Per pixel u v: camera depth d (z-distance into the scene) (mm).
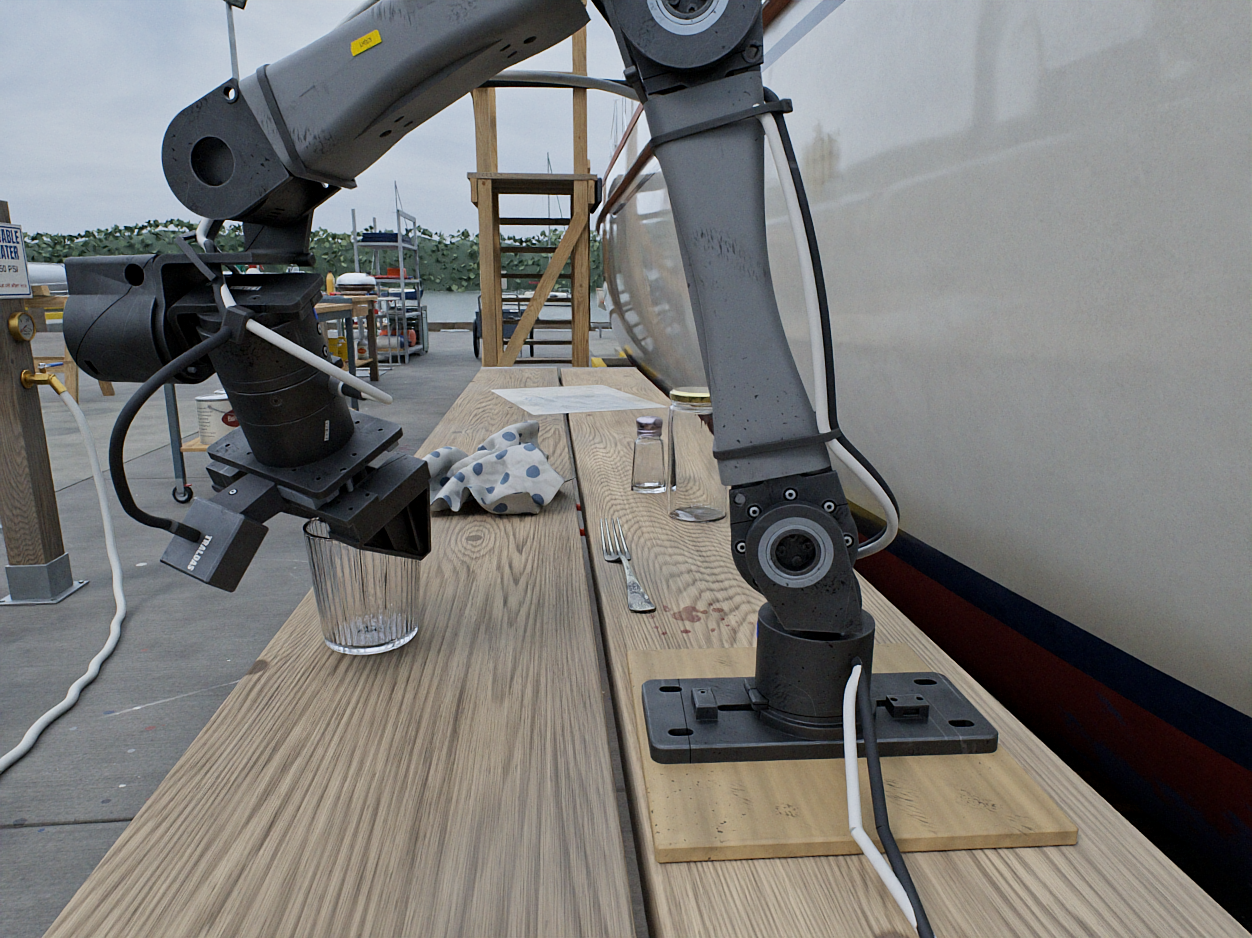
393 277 9090
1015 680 1491
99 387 7098
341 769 431
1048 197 896
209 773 427
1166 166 748
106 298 437
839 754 424
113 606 2280
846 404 1549
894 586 1862
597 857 365
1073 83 835
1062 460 985
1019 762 439
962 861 363
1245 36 658
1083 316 883
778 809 383
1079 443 945
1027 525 1108
